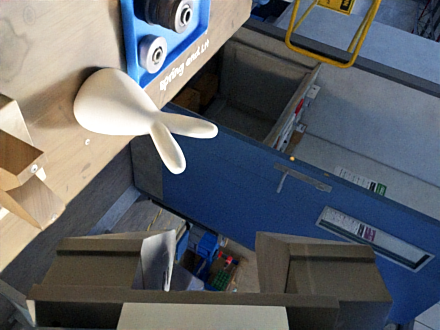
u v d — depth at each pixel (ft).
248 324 0.290
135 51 1.523
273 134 7.821
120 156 7.971
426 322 7.738
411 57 14.223
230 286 17.029
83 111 1.348
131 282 0.338
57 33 1.190
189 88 9.630
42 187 1.158
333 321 0.312
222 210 8.002
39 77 1.198
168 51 1.876
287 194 6.641
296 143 10.436
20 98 1.164
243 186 7.097
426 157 9.746
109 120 1.345
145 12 1.435
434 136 9.264
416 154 9.828
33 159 0.996
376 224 6.086
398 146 9.926
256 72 10.512
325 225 6.765
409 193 9.925
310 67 9.631
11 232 1.389
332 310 0.305
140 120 1.348
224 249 18.114
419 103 8.904
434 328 7.672
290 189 6.515
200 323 0.290
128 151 8.203
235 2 2.447
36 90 1.210
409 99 8.956
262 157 6.317
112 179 8.083
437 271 6.127
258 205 7.267
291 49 9.383
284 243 0.390
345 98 9.738
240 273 17.622
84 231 7.941
